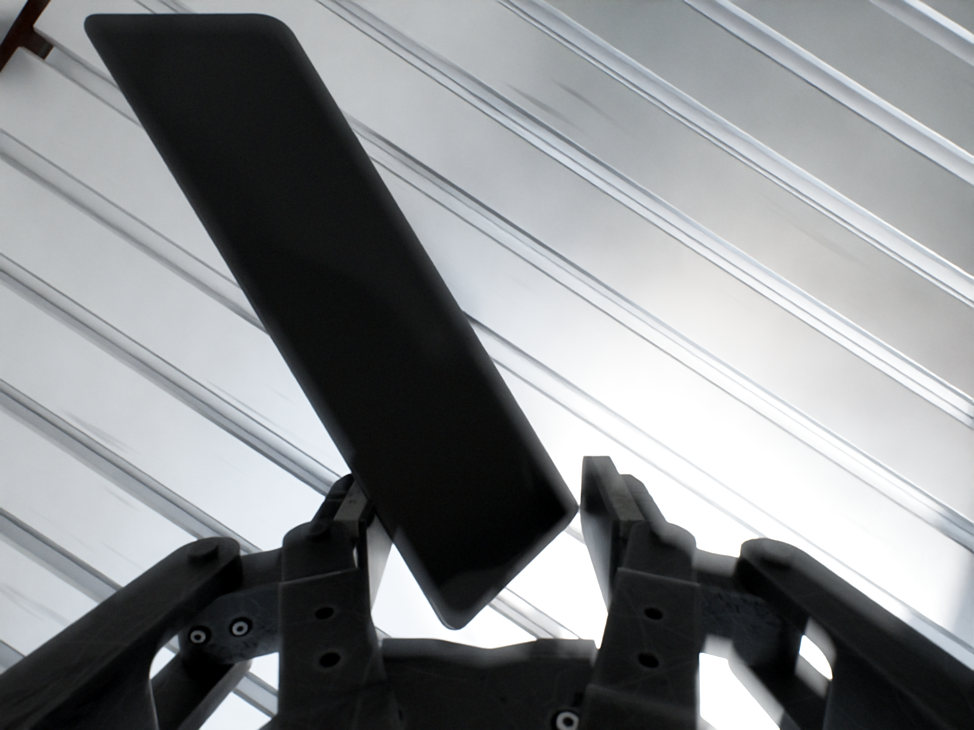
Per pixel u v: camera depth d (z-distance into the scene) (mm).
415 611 231
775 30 239
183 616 87
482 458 138
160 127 124
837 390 235
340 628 73
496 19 239
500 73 238
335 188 142
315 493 232
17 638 230
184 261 247
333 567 95
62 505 232
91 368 233
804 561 97
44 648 78
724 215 237
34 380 233
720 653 100
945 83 239
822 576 93
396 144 237
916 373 240
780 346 235
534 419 234
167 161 123
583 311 235
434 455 131
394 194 236
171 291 234
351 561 97
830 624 82
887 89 239
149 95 125
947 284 247
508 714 67
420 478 128
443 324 145
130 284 234
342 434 122
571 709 68
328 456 233
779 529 245
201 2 238
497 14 239
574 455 233
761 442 234
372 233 143
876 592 244
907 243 238
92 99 237
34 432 232
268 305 123
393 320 138
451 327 146
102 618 83
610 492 124
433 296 146
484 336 247
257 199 130
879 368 247
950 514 237
